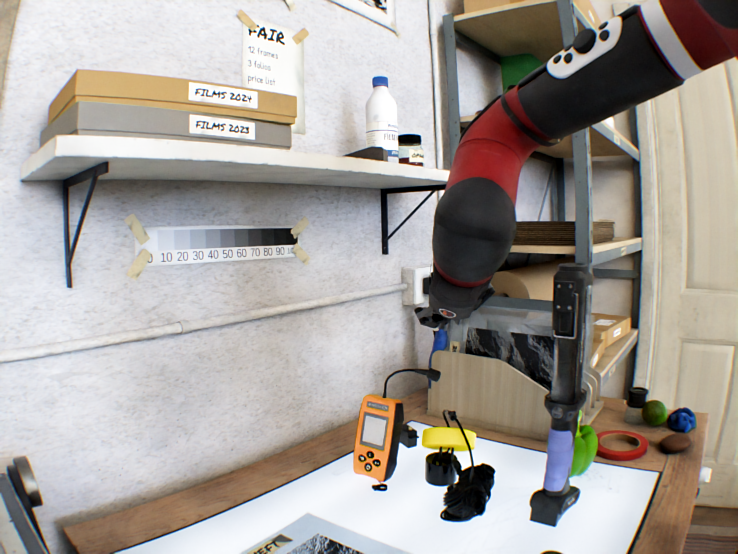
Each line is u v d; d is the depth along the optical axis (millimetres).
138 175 640
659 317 1866
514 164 562
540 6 1089
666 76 377
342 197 1031
